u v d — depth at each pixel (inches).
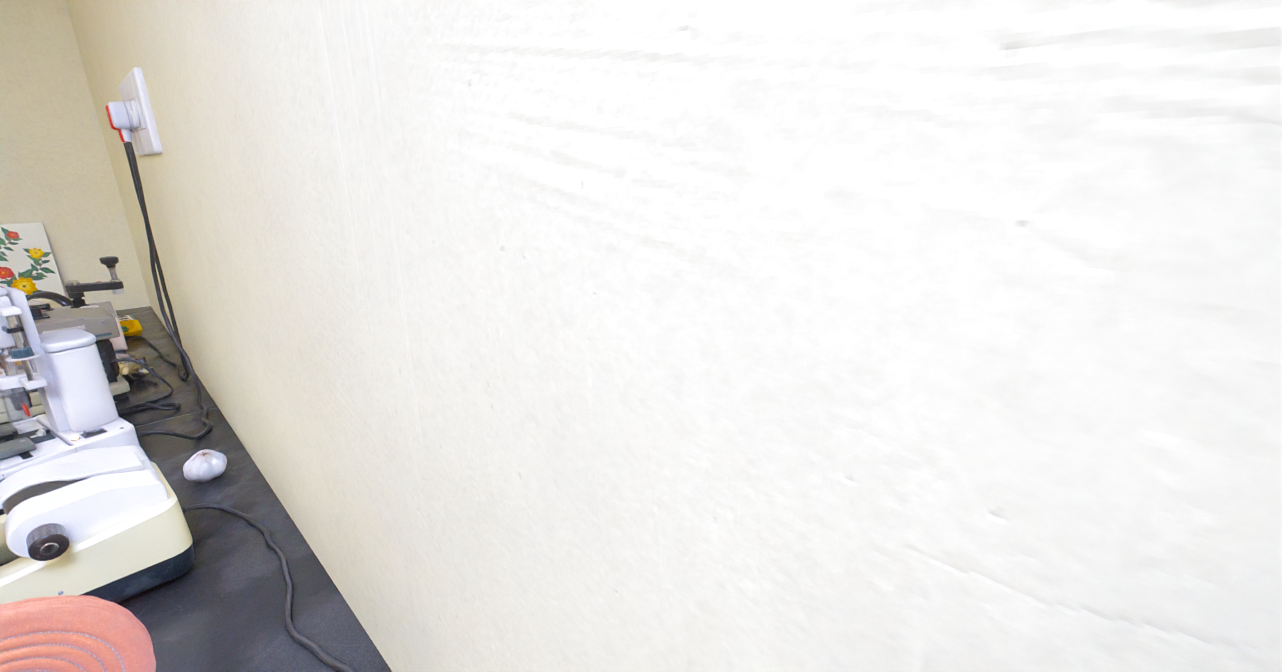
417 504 14.53
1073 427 4.01
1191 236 3.39
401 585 17.24
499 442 10.45
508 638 12.15
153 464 27.11
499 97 8.15
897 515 5.12
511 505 10.66
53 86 63.28
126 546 22.99
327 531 23.50
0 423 39.22
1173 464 3.67
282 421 25.44
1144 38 3.36
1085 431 3.97
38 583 21.18
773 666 6.64
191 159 27.76
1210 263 3.36
